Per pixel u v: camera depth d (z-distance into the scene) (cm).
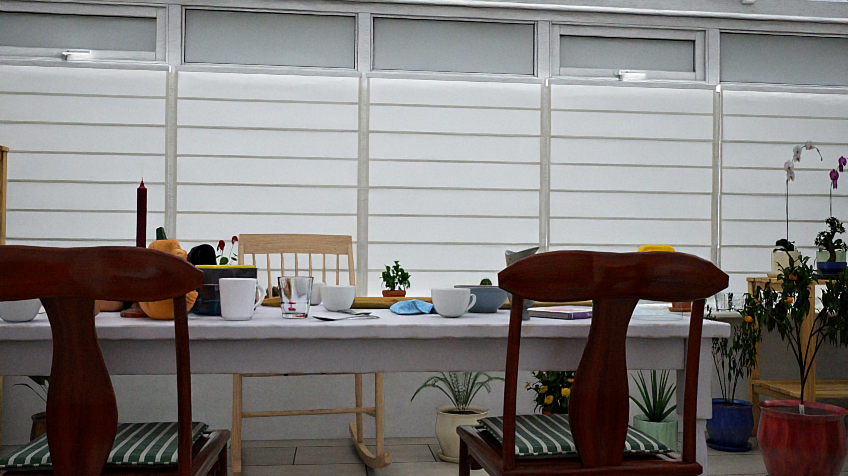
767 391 362.4
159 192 368.6
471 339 169.8
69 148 363.4
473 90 385.5
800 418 277.5
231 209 372.3
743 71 409.6
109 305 191.1
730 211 401.7
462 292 181.1
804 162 406.1
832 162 408.0
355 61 384.8
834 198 408.6
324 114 376.7
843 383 364.6
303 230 376.1
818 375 392.9
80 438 142.0
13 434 347.5
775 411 282.8
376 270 380.5
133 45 374.8
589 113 392.2
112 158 365.5
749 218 402.9
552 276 143.1
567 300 143.7
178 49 373.8
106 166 365.1
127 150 366.4
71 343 138.7
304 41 383.1
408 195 382.4
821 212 407.6
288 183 374.8
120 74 365.9
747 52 410.1
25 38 369.1
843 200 409.2
